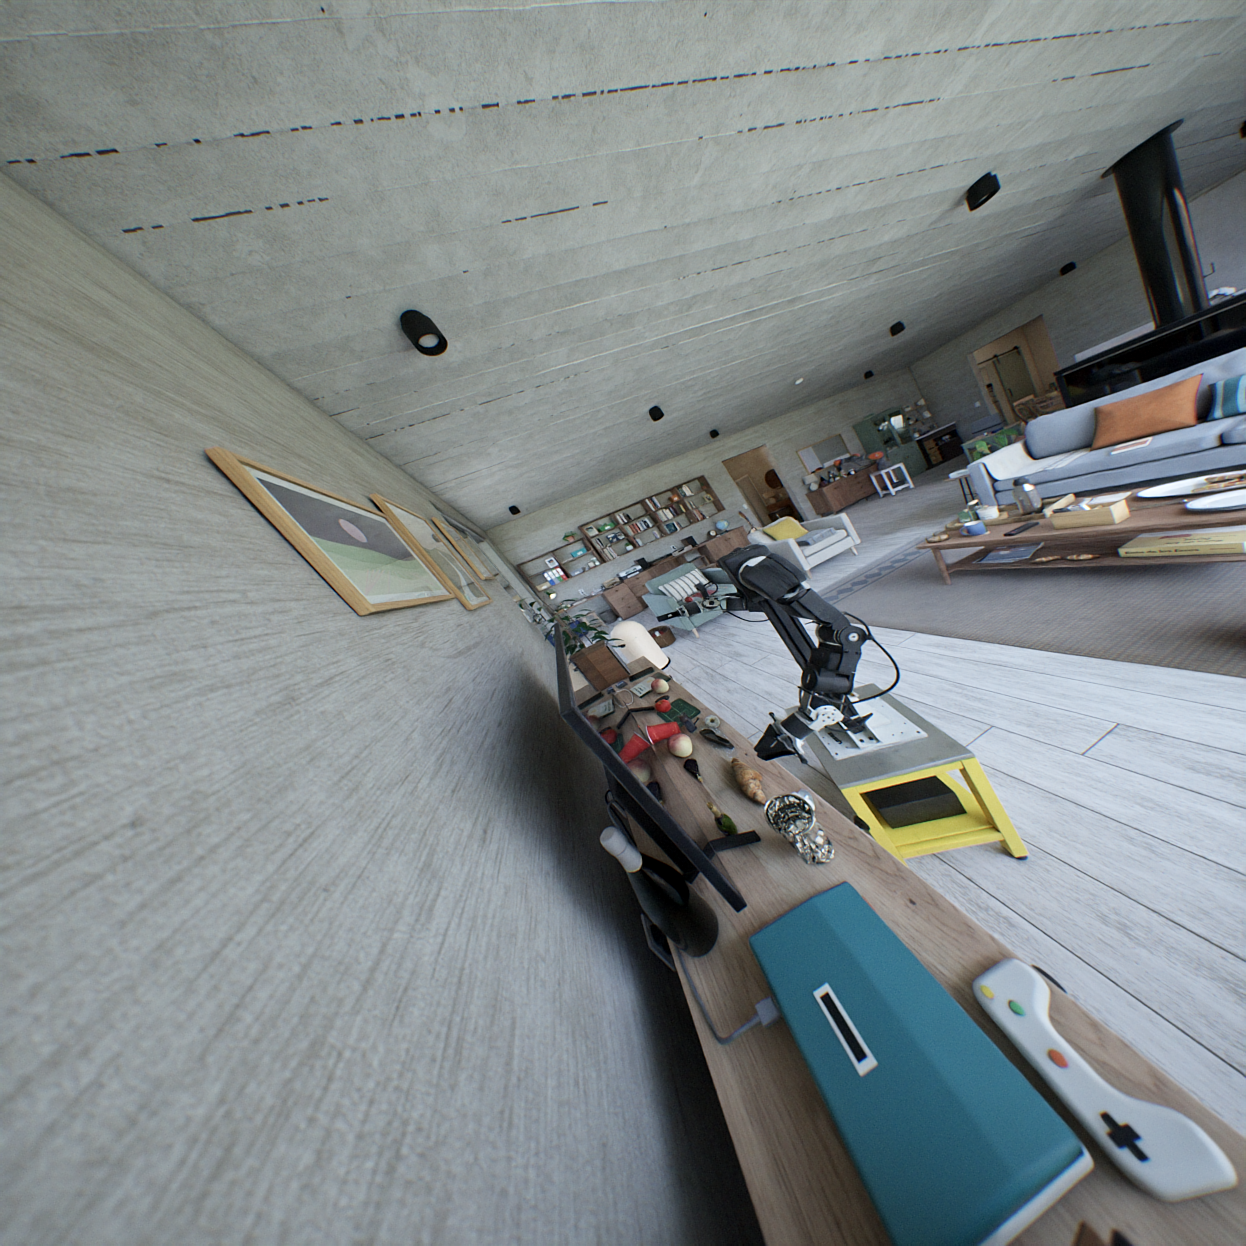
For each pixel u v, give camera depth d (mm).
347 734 442
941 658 1614
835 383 5951
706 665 2632
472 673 945
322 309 1169
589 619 6000
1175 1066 528
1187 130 2532
